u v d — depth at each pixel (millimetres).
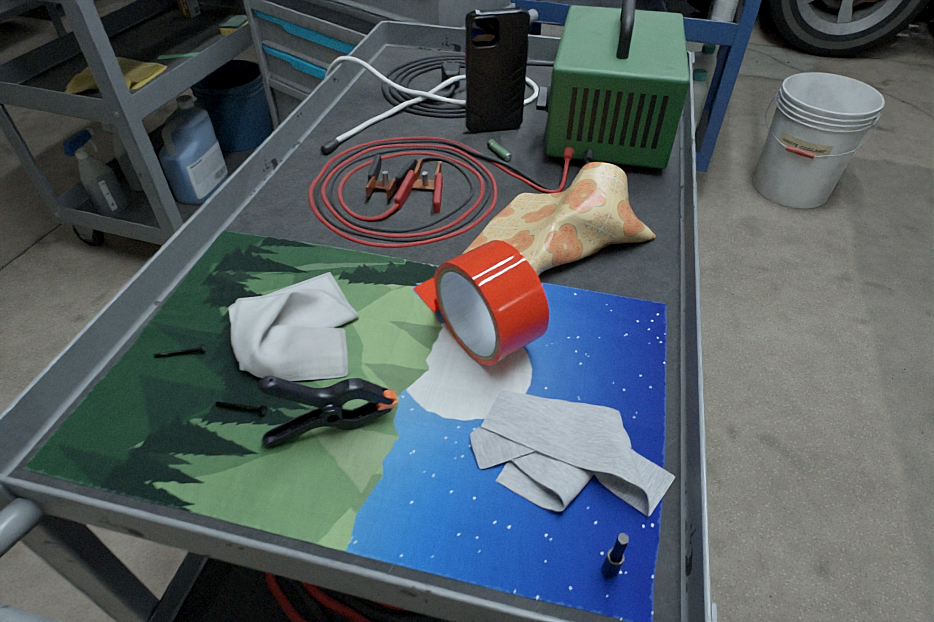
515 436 457
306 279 599
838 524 1305
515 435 457
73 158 2348
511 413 468
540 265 583
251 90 2007
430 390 500
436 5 1254
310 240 644
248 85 1989
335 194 706
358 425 470
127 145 1515
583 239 603
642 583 392
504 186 719
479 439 459
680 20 772
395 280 598
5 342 1666
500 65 750
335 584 382
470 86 761
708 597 350
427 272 607
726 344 1676
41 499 407
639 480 421
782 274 1886
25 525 404
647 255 630
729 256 1947
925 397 1549
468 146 785
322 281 595
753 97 2754
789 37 3059
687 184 698
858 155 2397
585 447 446
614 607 381
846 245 1991
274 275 603
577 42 718
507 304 462
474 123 798
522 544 410
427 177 703
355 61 864
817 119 1910
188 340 539
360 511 426
